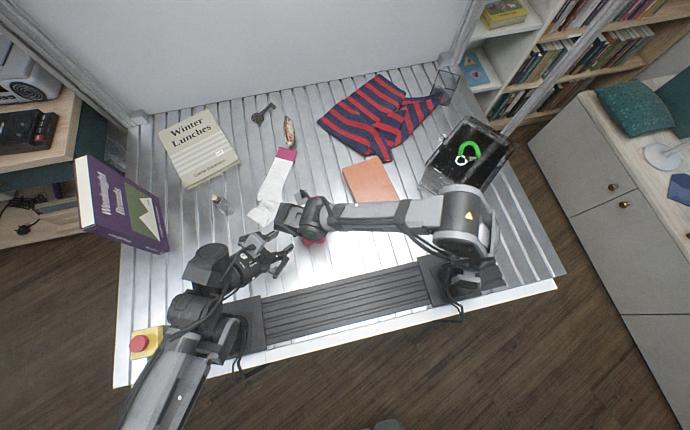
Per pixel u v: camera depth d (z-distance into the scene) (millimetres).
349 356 1379
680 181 1200
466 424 1272
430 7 878
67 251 1596
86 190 611
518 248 812
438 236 373
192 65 873
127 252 825
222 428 1280
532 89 1543
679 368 1207
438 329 1418
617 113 1272
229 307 721
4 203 1535
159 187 902
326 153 939
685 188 1189
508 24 1092
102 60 797
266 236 696
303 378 1348
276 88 1030
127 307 769
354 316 720
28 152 890
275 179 904
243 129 980
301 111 1005
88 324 1452
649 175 1216
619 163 1275
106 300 1494
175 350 440
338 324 708
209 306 480
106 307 1481
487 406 1296
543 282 779
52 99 954
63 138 908
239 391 1332
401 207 417
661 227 1166
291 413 1297
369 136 921
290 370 1361
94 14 693
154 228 791
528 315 1436
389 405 1303
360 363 1368
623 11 1174
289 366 1368
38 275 1548
